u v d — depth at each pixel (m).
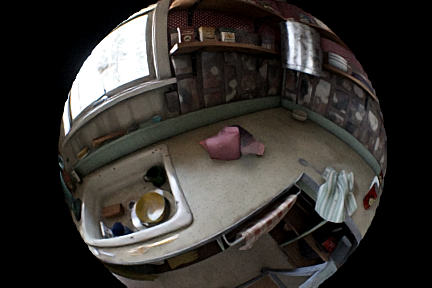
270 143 0.590
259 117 0.830
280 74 0.839
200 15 0.343
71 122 0.280
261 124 0.747
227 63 0.606
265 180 0.422
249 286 0.577
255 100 0.845
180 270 0.712
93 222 0.283
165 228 0.286
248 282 0.514
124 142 0.533
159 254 0.230
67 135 0.223
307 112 0.807
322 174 0.410
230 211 0.342
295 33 0.261
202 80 0.604
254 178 0.433
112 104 0.383
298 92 0.820
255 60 0.664
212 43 0.337
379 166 0.250
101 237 0.275
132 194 0.541
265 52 0.489
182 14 0.298
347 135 0.546
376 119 0.233
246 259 0.808
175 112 0.636
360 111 0.383
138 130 0.500
